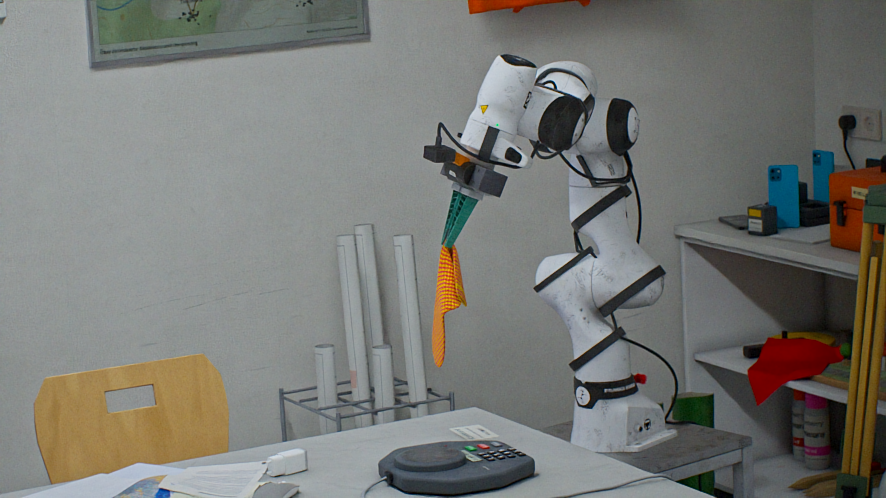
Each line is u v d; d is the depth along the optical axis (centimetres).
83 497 425.4
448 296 439.4
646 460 486.0
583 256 492.3
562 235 637.2
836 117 661.2
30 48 566.4
